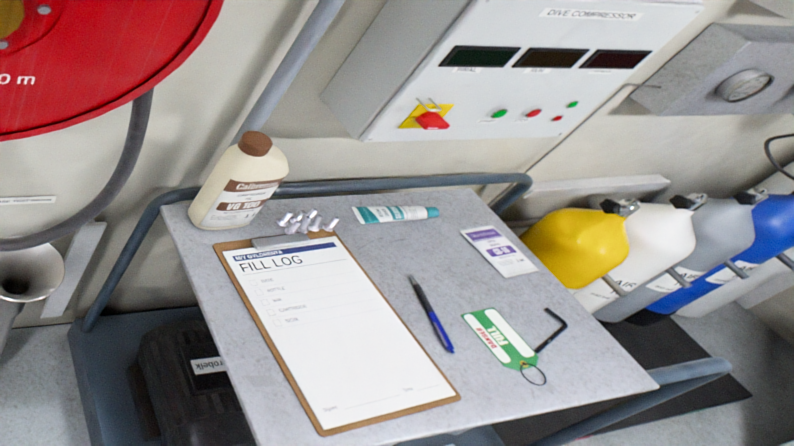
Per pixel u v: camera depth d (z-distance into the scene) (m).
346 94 1.039
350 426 0.793
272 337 0.885
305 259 1.021
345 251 1.051
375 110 0.975
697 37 1.207
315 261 1.021
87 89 0.742
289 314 0.924
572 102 1.039
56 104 0.751
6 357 1.482
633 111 1.374
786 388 1.771
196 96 1.044
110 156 1.116
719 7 1.157
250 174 0.946
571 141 1.416
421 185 1.273
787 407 1.713
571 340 0.973
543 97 1.016
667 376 0.955
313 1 0.939
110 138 1.080
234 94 1.059
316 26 0.912
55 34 0.668
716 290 1.841
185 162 1.174
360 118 1.004
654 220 1.445
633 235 1.455
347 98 1.036
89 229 1.186
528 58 0.922
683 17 0.934
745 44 1.135
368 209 1.149
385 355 0.890
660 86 1.260
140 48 0.711
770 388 1.762
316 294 0.964
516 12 0.848
